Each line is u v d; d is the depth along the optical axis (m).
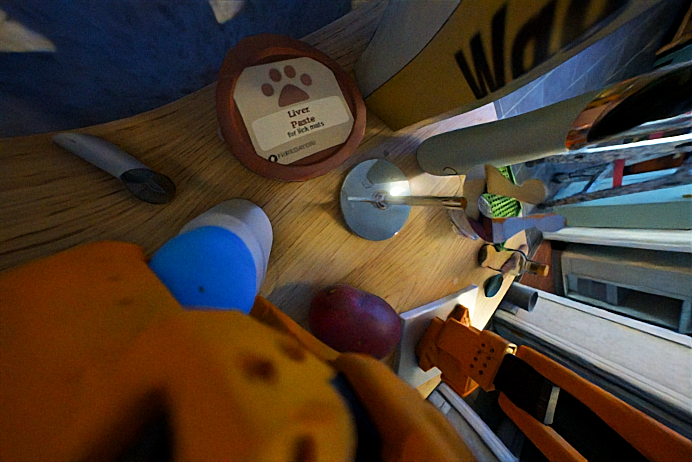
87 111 0.128
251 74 0.089
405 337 0.233
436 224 0.241
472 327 0.228
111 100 0.128
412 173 0.215
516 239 0.364
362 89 0.167
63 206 0.109
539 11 0.075
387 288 0.225
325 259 0.189
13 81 0.111
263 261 0.089
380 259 0.214
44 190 0.106
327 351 0.070
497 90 0.098
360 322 0.140
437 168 0.182
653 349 1.151
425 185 0.225
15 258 0.108
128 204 0.116
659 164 2.401
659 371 1.104
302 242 0.178
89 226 0.112
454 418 1.281
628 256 1.823
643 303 2.143
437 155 0.172
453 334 0.204
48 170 0.106
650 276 1.771
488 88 0.098
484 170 0.088
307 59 0.099
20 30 0.100
